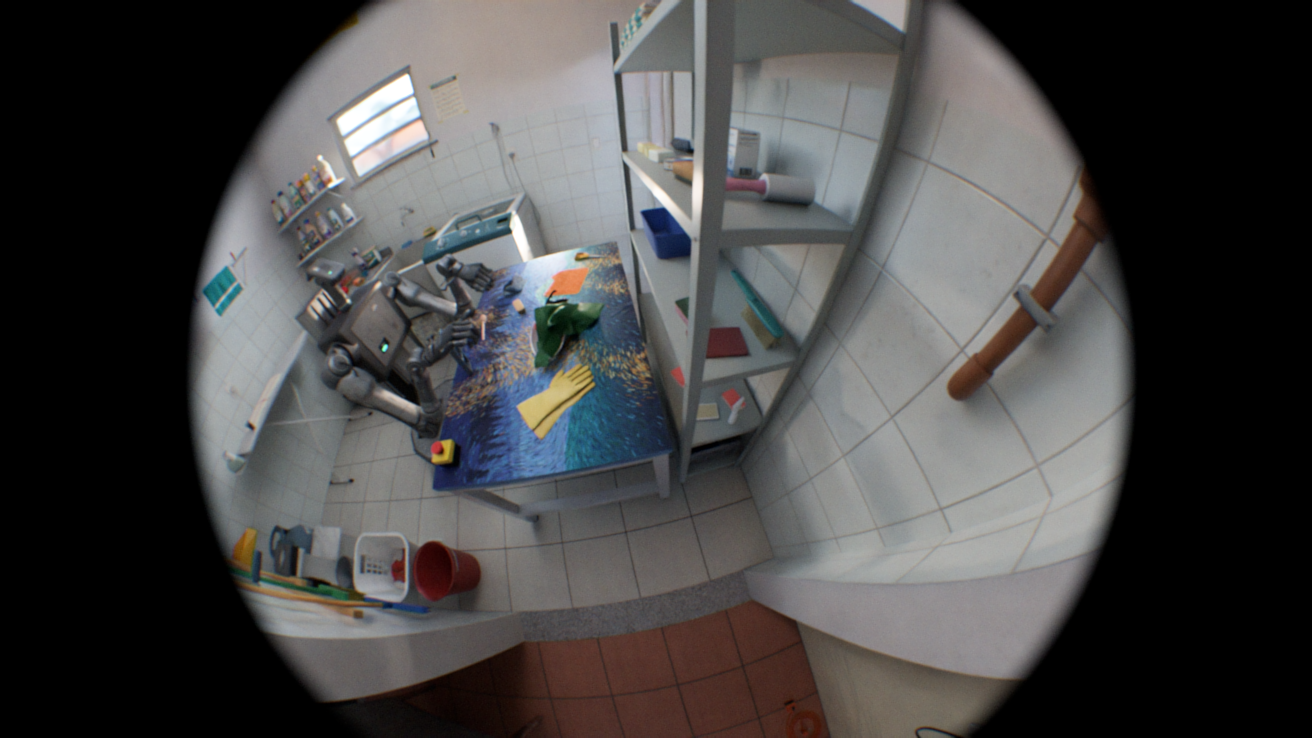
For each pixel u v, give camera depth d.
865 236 0.383
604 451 0.710
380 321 0.763
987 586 0.109
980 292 0.207
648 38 0.279
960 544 0.213
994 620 0.084
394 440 1.454
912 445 0.367
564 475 0.730
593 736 0.555
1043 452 0.130
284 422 0.770
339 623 0.242
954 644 0.119
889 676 0.312
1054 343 0.114
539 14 0.680
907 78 0.152
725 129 0.228
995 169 0.123
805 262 0.578
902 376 0.378
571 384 0.827
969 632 0.107
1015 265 0.146
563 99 1.191
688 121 1.413
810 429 0.708
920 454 0.349
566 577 1.043
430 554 0.896
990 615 0.092
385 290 0.794
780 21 0.164
